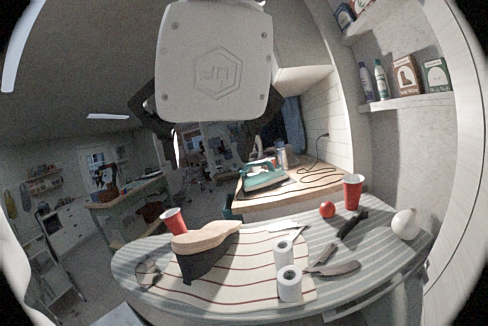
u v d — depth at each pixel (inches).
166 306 7.94
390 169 14.45
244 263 12.95
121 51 37.47
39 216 32.27
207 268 11.30
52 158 58.01
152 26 33.32
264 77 4.52
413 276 4.93
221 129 175.88
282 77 25.39
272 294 8.71
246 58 3.90
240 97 4.69
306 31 18.98
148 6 23.50
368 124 17.40
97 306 20.55
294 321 23.25
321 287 7.92
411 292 3.57
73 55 20.96
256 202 25.96
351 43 14.30
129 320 5.95
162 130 5.04
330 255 10.74
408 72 6.72
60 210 50.90
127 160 167.15
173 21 2.63
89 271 38.54
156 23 32.74
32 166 34.49
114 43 30.96
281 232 16.55
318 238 13.58
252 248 14.99
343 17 11.76
